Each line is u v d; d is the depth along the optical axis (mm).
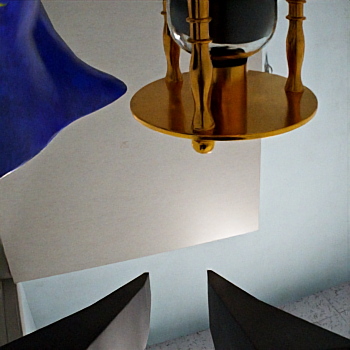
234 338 118
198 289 2410
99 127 1571
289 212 2389
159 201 1768
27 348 98
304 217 2441
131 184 1702
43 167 1571
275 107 176
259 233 2381
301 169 2294
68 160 1588
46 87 113
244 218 1924
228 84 177
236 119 168
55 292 2128
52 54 121
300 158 2263
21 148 98
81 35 1418
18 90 98
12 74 96
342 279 2791
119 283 2226
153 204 1766
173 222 1828
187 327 2510
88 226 1724
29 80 104
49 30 121
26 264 1714
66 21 1383
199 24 145
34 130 103
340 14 1991
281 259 2519
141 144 1645
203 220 1866
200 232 1888
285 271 2573
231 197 1858
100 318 119
